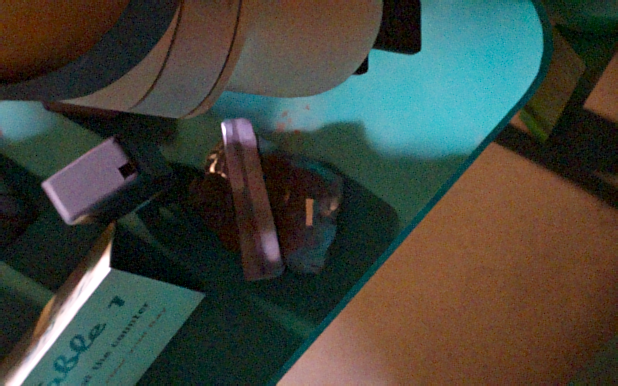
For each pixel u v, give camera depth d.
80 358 0.738
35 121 0.828
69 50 0.458
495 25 0.808
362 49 0.511
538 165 1.520
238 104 0.819
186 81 0.484
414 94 0.812
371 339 1.534
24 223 0.807
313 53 0.504
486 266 1.524
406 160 0.812
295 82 0.517
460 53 0.810
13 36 0.447
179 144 0.822
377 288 1.533
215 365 0.820
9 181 0.809
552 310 1.519
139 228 0.824
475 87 0.809
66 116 0.827
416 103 0.812
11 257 0.830
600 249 1.515
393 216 0.813
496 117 0.808
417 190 0.812
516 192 1.522
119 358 0.780
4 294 0.830
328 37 0.501
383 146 0.813
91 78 0.464
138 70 0.474
